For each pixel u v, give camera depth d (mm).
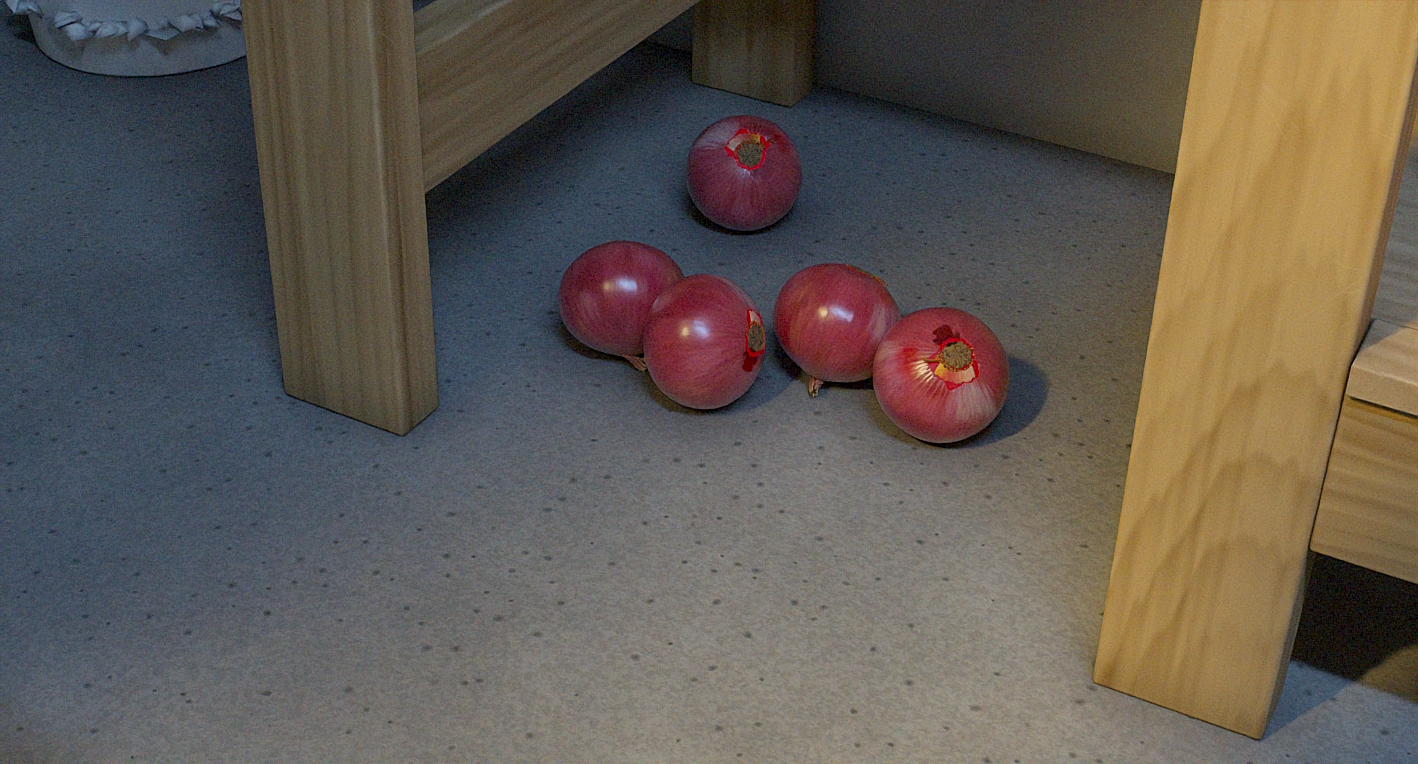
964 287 1310
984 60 1484
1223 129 813
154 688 969
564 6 1227
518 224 1364
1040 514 1108
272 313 1261
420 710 963
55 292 1275
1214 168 823
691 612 1030
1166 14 1396
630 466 1135
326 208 1089
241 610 1021
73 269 1300
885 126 1505
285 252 1122
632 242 1205
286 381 1177
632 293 1180
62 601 1021
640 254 1192
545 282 1301
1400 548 868
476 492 1111
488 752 941
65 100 1510
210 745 938
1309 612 1042
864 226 1375
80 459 1125
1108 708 978
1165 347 877
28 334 1233
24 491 1098
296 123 1068
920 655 1007
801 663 1000
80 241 1331
